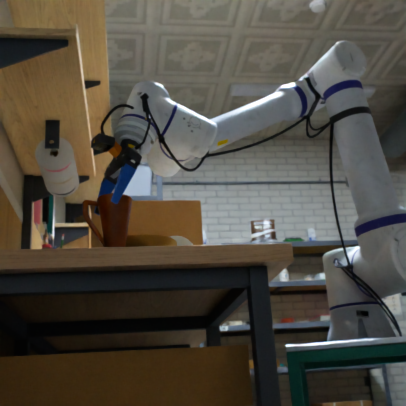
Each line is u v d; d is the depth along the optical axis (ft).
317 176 17.680
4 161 5.481
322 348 4.787
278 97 5.615
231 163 17.445
